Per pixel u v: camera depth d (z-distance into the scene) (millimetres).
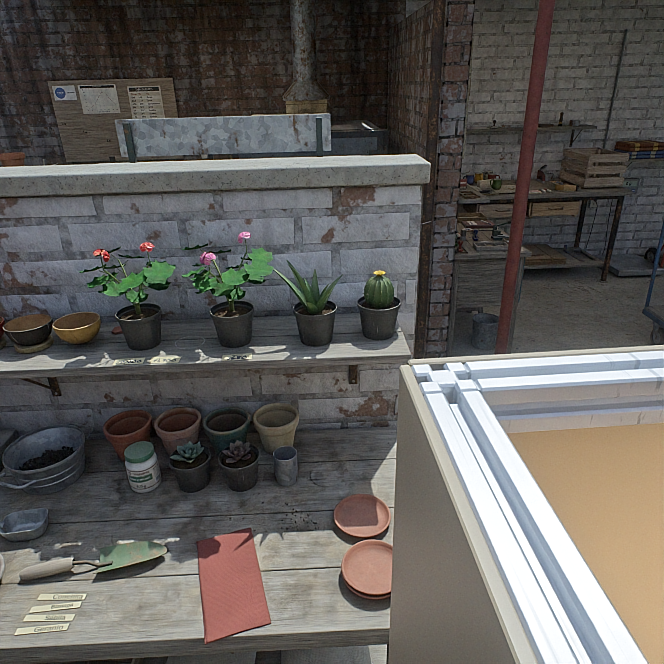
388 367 1551
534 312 4386
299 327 1275
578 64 4822
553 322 4198
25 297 1407
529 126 2242
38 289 1401
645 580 386
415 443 257
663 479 342
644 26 4705
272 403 1543
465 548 182
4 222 1320
